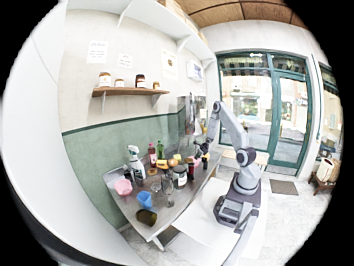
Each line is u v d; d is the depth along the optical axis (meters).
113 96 0.595
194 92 1.454
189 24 0.707
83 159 0.471
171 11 0.468
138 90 0.572
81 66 0.355
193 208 0.450
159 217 0.371
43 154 0.112
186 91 1.279
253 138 3.464
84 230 0.130
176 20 0.562
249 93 8.431
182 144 1.335
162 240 0.517
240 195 0.278
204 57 1.425
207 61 1.504
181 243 0.575
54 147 0.206
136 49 0.625
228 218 0.297
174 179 0.634
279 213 0.437
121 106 0.658
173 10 0.479
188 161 0.693
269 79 6.179
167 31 0.755
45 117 0.149
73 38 0.204
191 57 1.290
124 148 0.722
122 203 0.437
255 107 8.657
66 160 0.320
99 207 0.531
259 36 0.693
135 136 0.791
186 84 1.260
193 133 0.917
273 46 0.598
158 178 0.692
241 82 8.740
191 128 0.908
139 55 0.666
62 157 0.273
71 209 0.147
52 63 0.121
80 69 0.357
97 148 0.552
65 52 0.215
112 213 0.621
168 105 1.046
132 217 0.355
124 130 0.707
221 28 1.115
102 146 0.581
